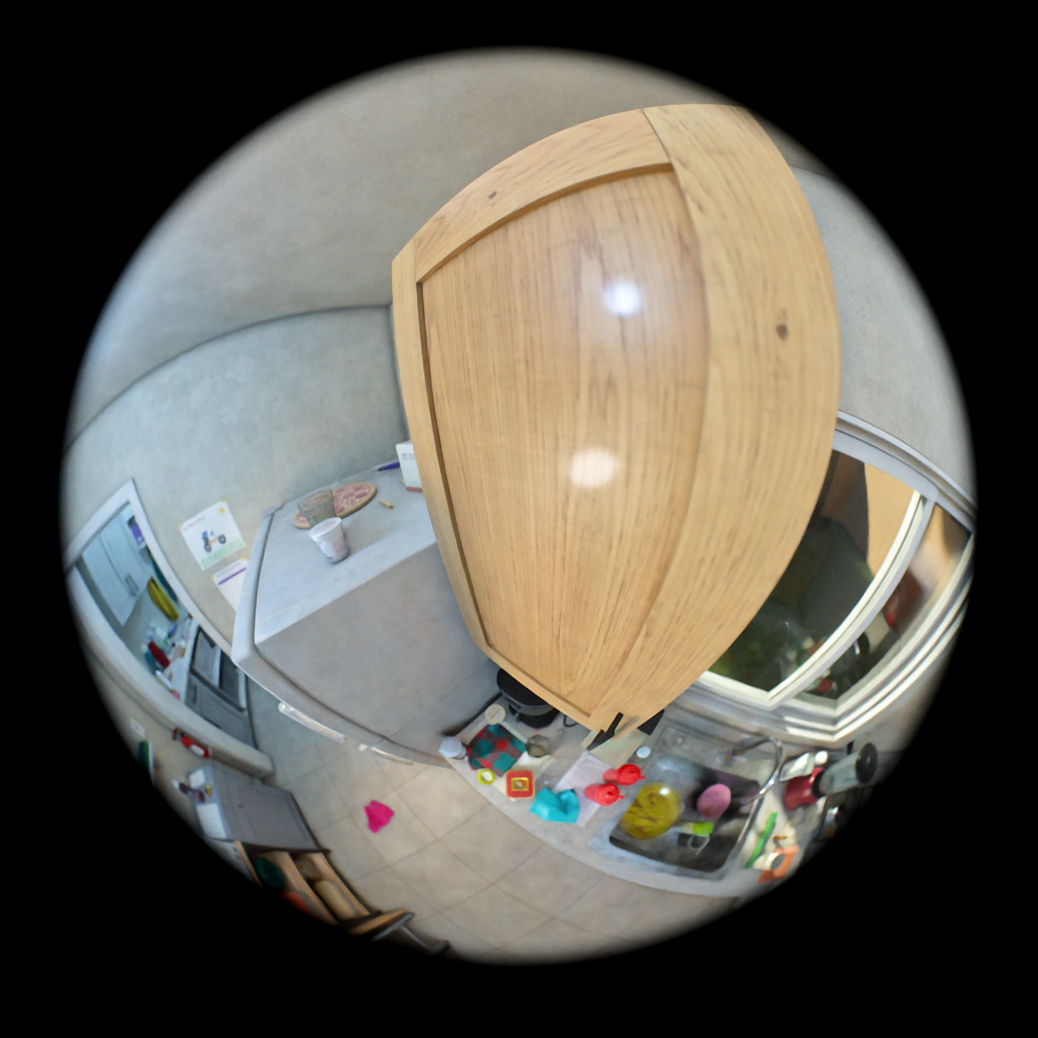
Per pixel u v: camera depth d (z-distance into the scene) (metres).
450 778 0.876
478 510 0.271
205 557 0.425
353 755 0.878
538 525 0.212
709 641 0.123
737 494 0.089
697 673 0.136
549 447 0.171
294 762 0.618
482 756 0.544
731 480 0.090
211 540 0.450
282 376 0.566
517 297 0.131
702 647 0.128
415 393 0.255
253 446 0.554
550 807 0.355
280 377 0.561
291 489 0.723
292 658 0.230
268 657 0.204
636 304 0.090
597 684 0.255
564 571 0.213
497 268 0.127
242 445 0.515
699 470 0.100
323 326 0.610
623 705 0.223
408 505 0.553
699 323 0.074
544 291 0.117
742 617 0.101
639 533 0.147
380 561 0.364
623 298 0.092
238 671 1.022
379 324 0.784
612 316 0.101
